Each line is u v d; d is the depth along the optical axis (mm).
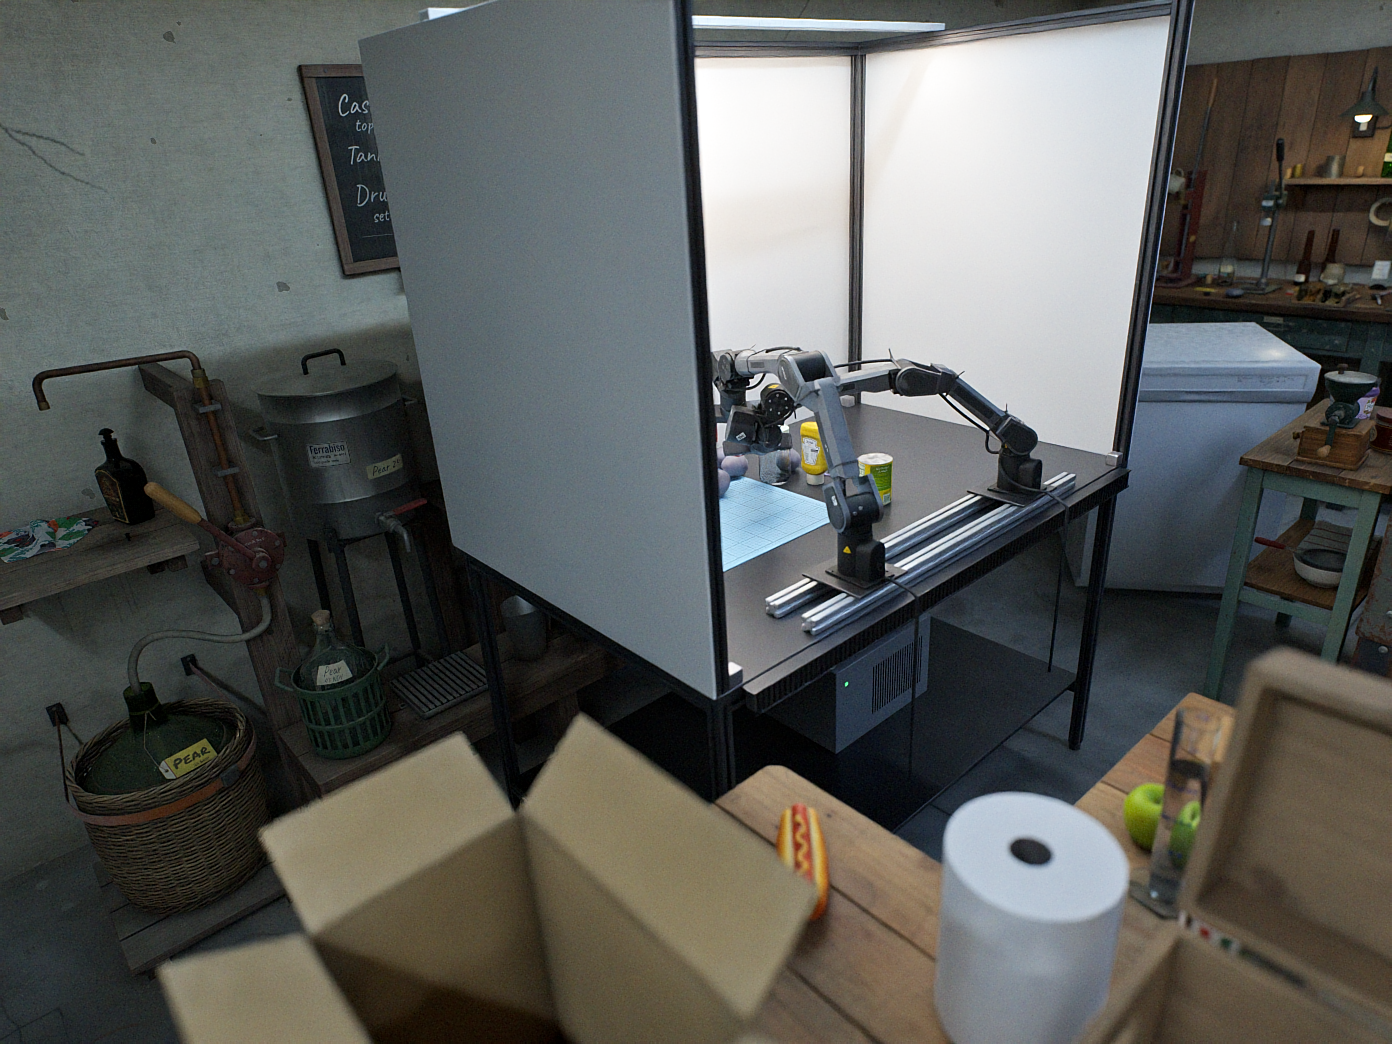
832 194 2478
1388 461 2294
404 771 731
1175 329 3332
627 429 1326
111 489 2074
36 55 1933
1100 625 3121
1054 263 2173
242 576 1963
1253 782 688
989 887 761
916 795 2075
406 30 1444
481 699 2240
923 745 2238
